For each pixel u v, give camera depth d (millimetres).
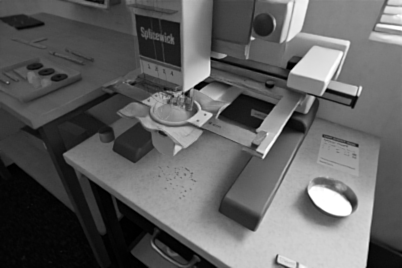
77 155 701
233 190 548
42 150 1488
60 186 1279
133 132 704
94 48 1042
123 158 694
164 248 1082
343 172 665
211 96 583
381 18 686
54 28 1266
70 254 1251
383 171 841
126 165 673
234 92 654
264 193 541
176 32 348
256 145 405
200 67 415
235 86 645
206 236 515
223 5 387
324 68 498
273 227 533
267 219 549
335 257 484
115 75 838
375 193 895
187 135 436
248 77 606
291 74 481
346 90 515
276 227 534
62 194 1239
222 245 500
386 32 739
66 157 697
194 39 373
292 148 650
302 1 365
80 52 1004
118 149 678
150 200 584
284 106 505
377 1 642
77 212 937
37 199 1511
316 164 687
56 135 735
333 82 543
